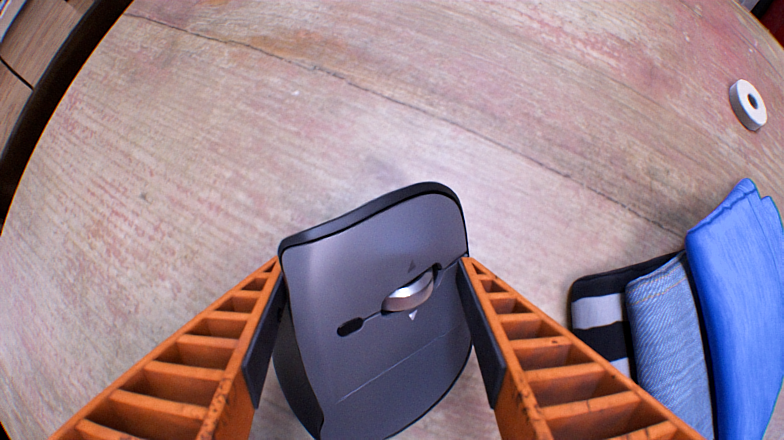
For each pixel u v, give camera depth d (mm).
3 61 263
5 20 205
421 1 216
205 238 179
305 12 215
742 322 113
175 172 189
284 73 203
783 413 133
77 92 209
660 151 187
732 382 109
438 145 189
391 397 139
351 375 119
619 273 153
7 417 138
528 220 178
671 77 201
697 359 126
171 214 183
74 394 155
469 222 179
